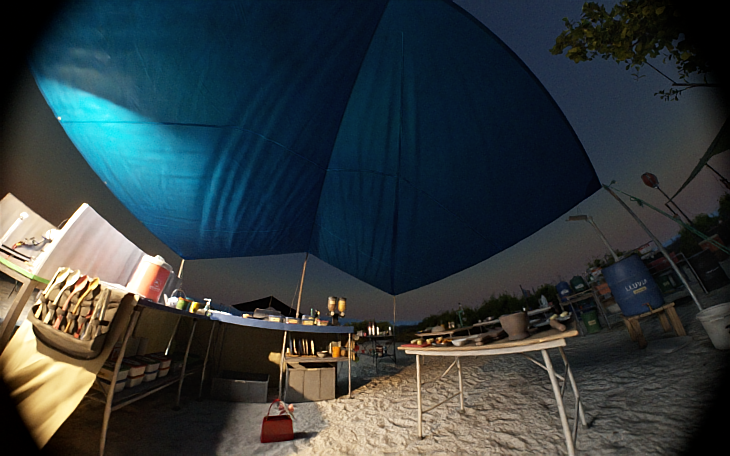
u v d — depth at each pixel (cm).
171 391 75.1
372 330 383.3
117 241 66.7
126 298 38.9
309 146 161.4
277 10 56.5
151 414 39.9
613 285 85.7
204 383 116.6
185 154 101.5
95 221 45.8
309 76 104.9
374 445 68.9
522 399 81.4
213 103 84.2
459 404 108.1
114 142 58.1
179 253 234.7
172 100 66.1
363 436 79.4
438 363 286.7
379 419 103.1
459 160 148.8
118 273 68.8
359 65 117.4
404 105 132.1
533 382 99.8
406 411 113.4
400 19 84.1
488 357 245.4
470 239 213.4
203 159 112.8
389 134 154.1
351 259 347.3
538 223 169.3
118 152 65.6
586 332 156.2
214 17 42.7
